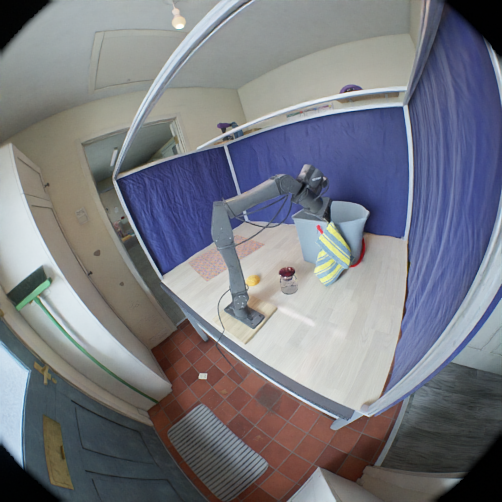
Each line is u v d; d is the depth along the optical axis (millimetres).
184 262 1351
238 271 604
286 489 382
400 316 486
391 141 649
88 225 1067
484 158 69
